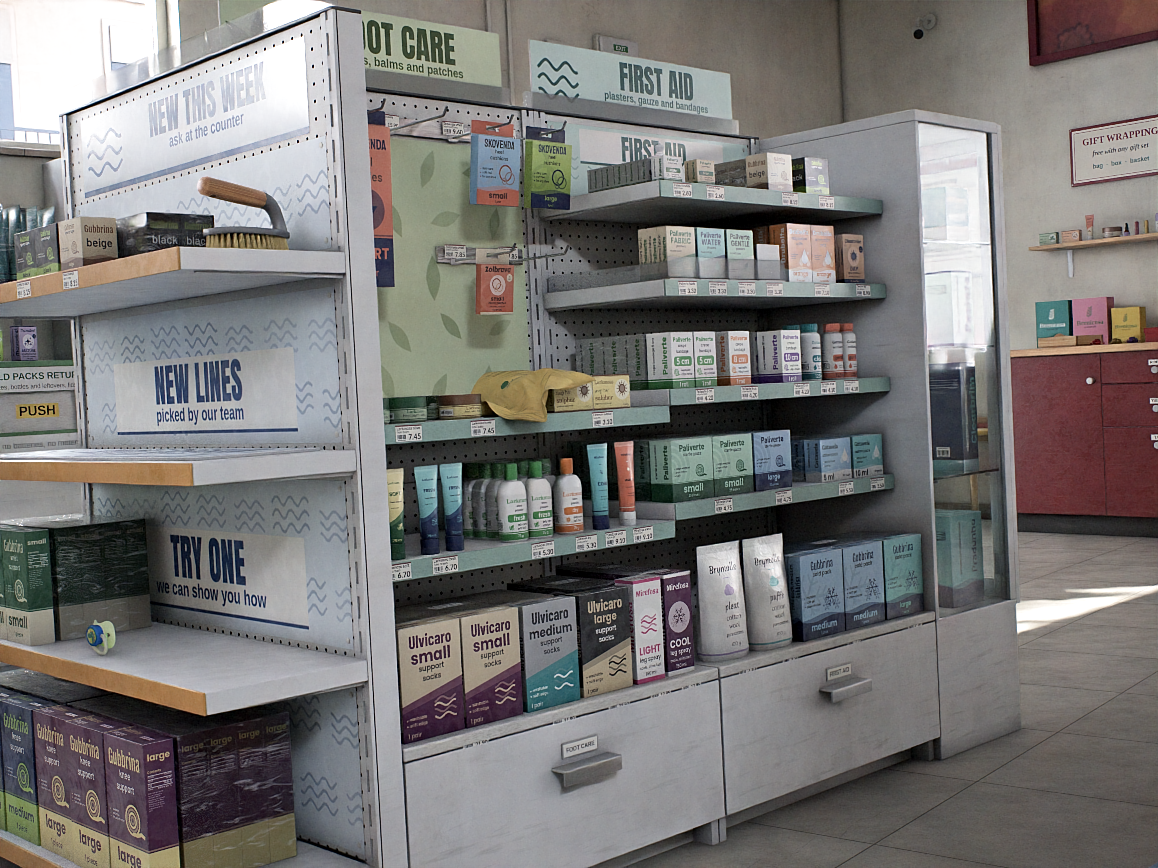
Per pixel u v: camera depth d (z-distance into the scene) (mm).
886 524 3127
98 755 2063
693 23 7417
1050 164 7394
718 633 2616
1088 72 7219
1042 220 7444
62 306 2405
